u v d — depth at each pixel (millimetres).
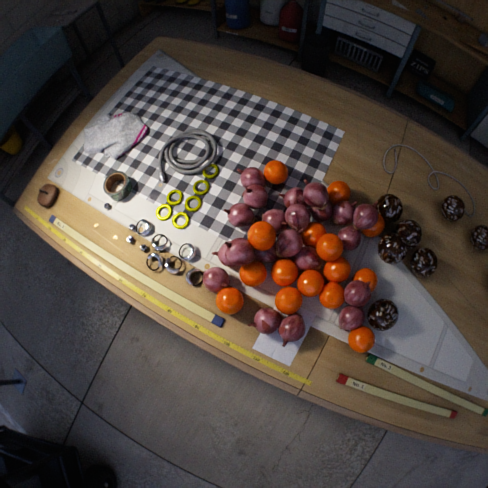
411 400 793
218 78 1221
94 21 2240
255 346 879
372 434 1426
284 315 907
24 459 849
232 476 1370
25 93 1548
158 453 1417
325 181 1047
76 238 993
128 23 2671
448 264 940
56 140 2135
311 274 867
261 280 879
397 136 1112
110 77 2344
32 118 2025
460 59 1805
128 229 1005
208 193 1038
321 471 1364
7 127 1549
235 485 1348
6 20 1334
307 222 900
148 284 938
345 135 1110
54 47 1541
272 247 899
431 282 923
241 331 895
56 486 982
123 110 1180
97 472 1191
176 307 921
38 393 1505
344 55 2134
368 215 855
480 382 789
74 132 1159
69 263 1797
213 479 1362
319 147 1090
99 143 1077
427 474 1276
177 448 1432
